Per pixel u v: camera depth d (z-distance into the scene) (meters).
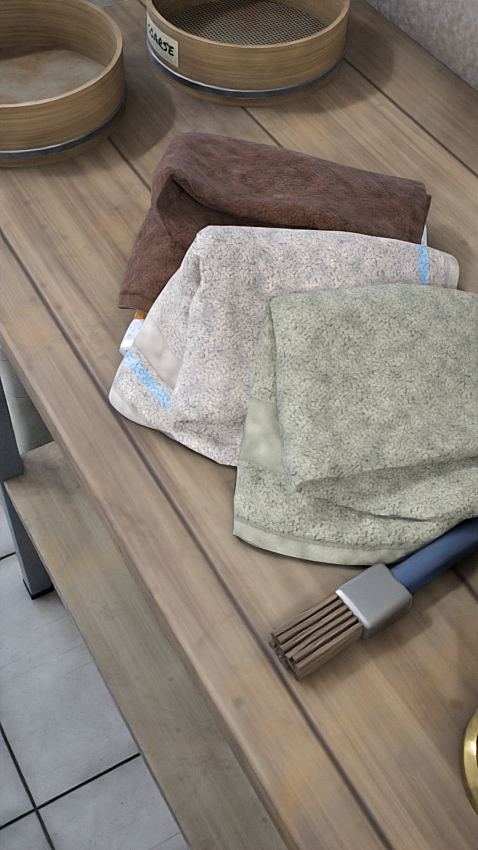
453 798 0.484
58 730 1.419
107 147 0.807
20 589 1.561
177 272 0.627
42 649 1.497
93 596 1.198
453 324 0.609
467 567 0.567
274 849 1.020
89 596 1.198
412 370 0.585
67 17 0.864
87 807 1.352
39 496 1.287
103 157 0.799
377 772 0.491
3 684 1.460
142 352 0.625
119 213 0.755
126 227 0.745
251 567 0.562
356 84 0.876
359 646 0.533
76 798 1.360
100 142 0.811
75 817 1.344
